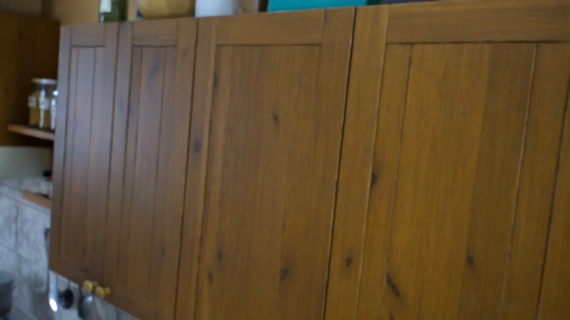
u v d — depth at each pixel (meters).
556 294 0.670
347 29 0.870
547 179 0.678
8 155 2.091
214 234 1.085
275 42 0.972
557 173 0.671
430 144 0.780
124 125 1.287
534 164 0.688
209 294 1.095
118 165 1.305
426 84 0.784
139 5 1.352
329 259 0.900
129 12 1.867
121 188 1.297
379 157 0.835
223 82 1.065
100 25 1.354
